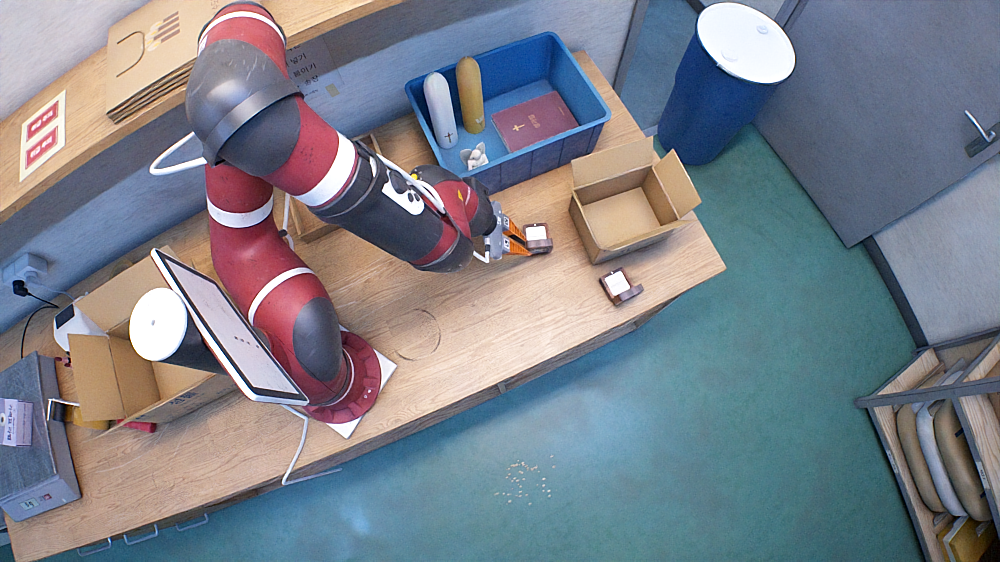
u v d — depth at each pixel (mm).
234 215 659
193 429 1007
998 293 1325
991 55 949
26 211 830
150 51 587
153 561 1633
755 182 2118
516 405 1848
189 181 1085
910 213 1671
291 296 696
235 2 457
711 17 1557
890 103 1414
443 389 1034
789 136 2014
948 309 1609
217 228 682
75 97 614
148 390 988
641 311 1077
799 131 1938
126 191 986
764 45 1524
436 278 1110
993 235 1284
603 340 1828
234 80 377
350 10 630
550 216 1150
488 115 1236
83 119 597
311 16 628
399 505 1736
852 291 1946
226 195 629
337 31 918
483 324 1076
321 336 709
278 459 989
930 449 1411
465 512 1726
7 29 497
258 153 418
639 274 1103
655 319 1937
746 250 2017
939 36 1089
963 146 1199
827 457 1731
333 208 515
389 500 1742
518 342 1062
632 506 1717
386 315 1086
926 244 1636
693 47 1594
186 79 595
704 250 1117
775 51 1517
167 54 582
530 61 1179
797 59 1725
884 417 1654
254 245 715
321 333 709
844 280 1964
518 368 1045
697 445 1778
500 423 1828
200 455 989
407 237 611
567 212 1152
